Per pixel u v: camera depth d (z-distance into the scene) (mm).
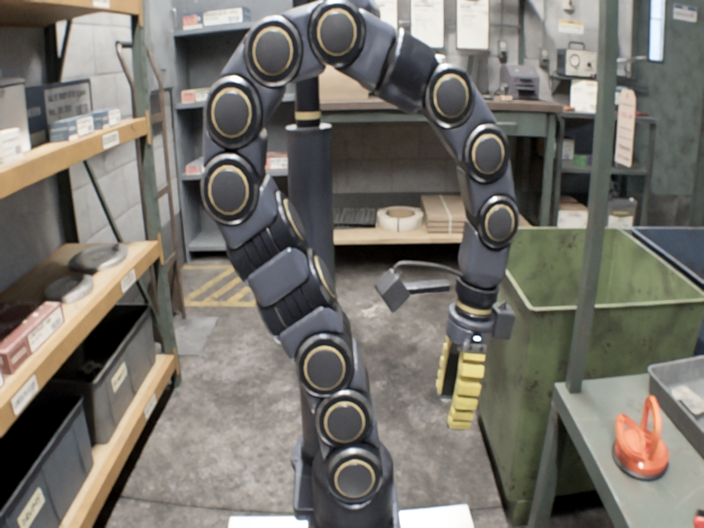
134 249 1738
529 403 1177
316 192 526
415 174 3426
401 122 3326
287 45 382
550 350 1127
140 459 1608
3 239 1431
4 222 1436
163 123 2260
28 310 1165
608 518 1282
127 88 2394
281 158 3120
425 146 3367
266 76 391
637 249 1457
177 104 3010
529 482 1262
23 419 1343
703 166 3351
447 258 3242
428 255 3301
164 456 1630
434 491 1477
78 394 1310
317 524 536
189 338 2372
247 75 393
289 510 1428
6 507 900
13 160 994
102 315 1366
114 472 1377
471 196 435
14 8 1138
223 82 390
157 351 2273
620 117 839
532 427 1201
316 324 454
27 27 1485
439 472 1550
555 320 1102
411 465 1588
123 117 2365
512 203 433
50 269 1582
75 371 1686
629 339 1114
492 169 419
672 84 3275
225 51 3208
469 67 2967
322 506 515
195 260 3347
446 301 2677
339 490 491
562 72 3029
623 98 822
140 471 1554
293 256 436
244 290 2883
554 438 1008
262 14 3133
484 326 468
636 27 3032
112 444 1452
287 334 456
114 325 1881
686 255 1610
